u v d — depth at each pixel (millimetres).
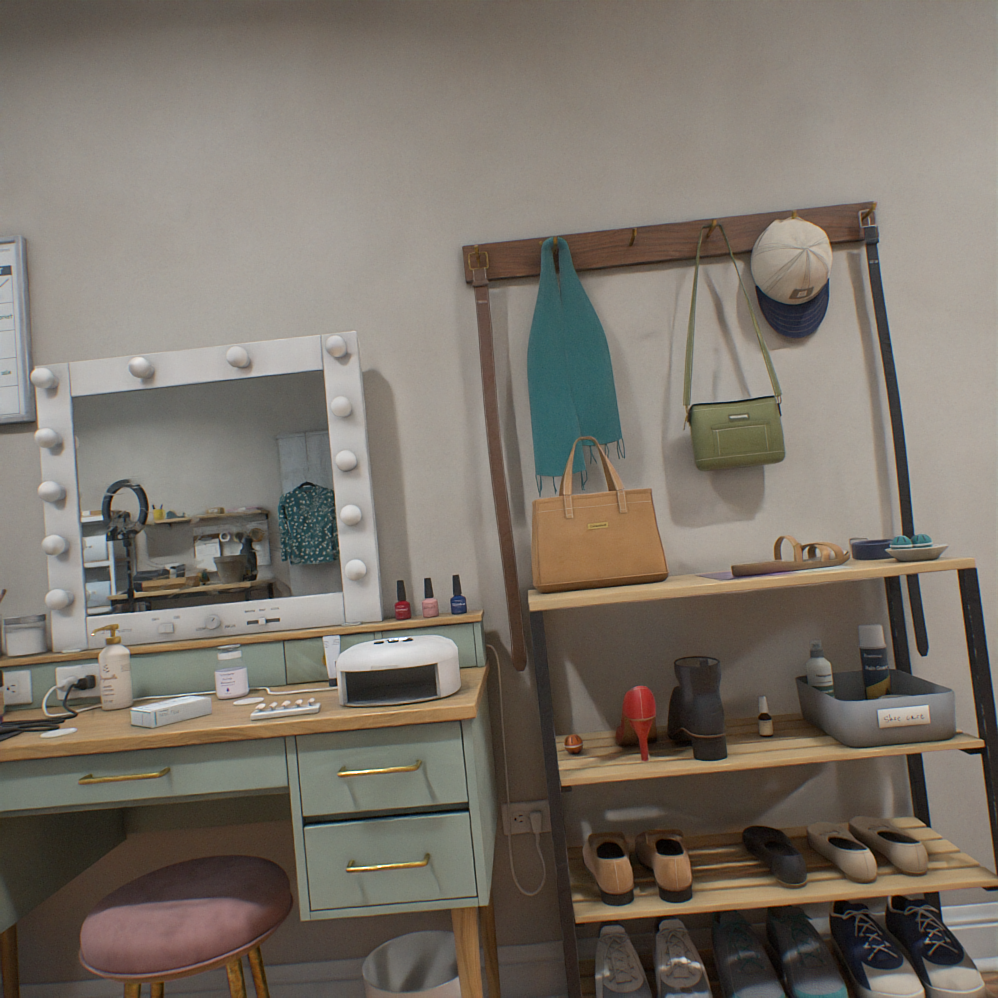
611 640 1745
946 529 1733
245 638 1622
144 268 1830
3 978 1662
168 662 1631
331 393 1694
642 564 1553
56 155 1853
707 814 1717
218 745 1266
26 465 1814
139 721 1325
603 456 1601
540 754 1737
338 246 1817
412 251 1810
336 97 1837
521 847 1727
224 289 1820
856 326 1765
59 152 1853
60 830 1493
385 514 1778
